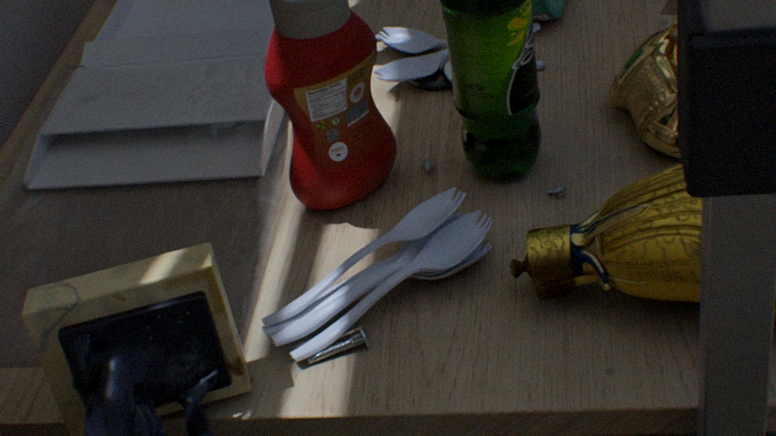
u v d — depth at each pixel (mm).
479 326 754
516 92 812
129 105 989
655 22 1022
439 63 993
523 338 739
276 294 809
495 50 787
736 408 597
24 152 1007
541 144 903
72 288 696
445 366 730
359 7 1127
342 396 723
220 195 913
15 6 1192
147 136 984
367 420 710
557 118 927
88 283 697
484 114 822
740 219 519
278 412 720
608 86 953
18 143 1021
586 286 768
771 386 678
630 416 684
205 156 946
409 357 741
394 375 730
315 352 746
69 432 715
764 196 509
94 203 930
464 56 797
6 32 1171
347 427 716
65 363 695
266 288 815
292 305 764
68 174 956
